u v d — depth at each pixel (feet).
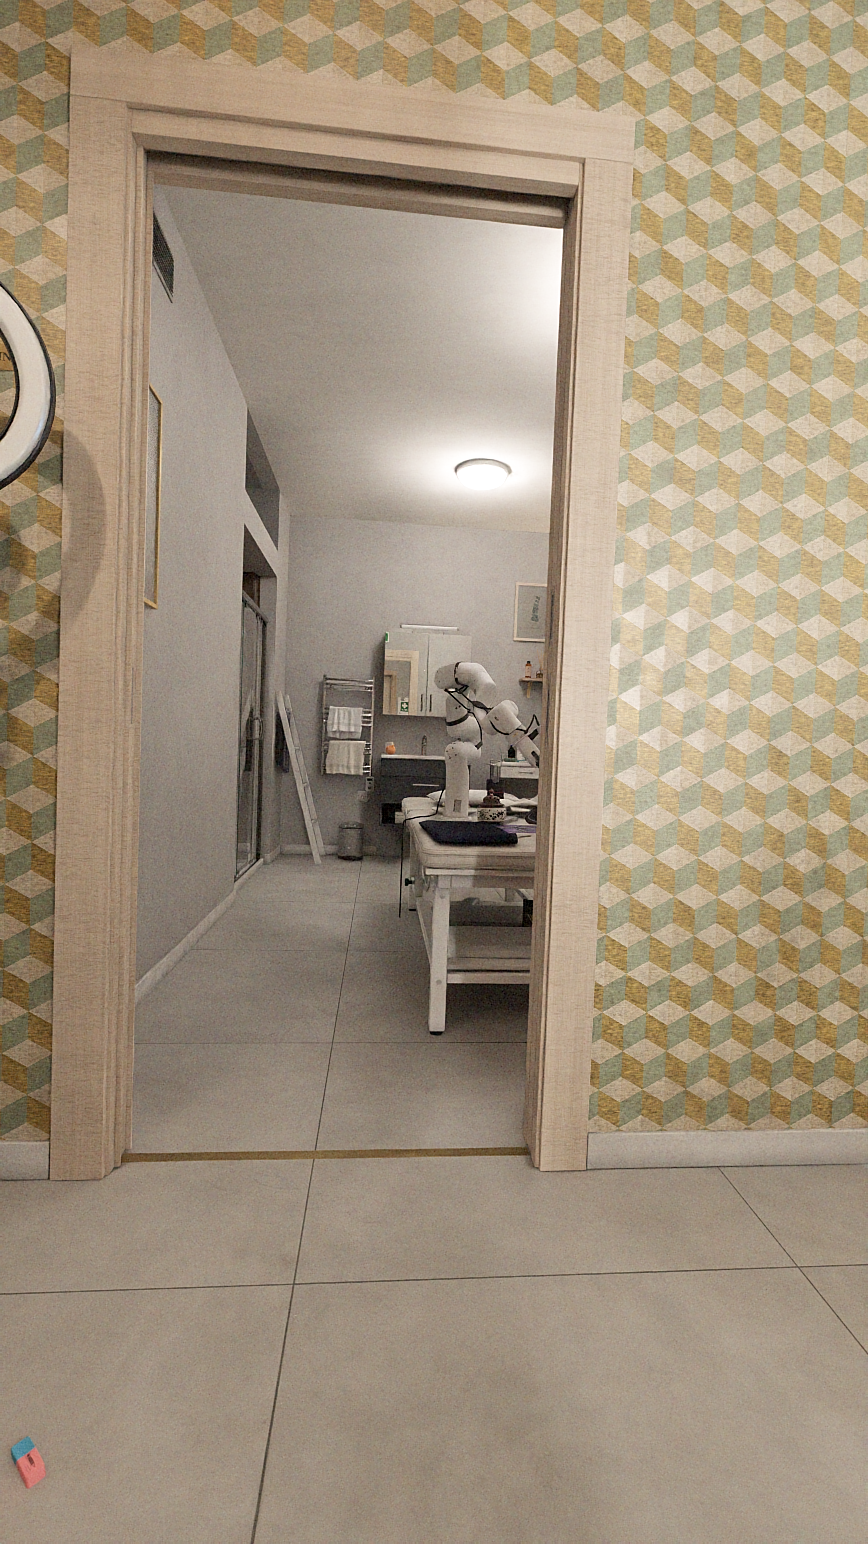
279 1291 3.562
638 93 4.482
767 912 4.785
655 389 4.569
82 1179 4.381
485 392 11.002
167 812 8.108
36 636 4.270
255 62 4.257
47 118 4.160
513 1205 4.307
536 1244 3.974
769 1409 3.017
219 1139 4.897
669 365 4.571
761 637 4.703
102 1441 2.771
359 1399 2.991
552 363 10.110
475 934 7.295
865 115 4.628
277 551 15.555
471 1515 2.554
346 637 17.533
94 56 4.128
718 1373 3.185
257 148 4.290
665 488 4.601
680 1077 4.774
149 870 7.537
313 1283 3.623
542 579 17.940
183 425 8.194
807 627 4.731
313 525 17.349
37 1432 2.796
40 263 4.188
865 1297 3.673
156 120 4.217
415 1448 2.791
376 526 17.494
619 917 4.688
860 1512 2.616
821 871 4.810
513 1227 4.108
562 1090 4.651
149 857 7.521
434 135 4.329
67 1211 4.098
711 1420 2.957
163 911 8.089
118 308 4.196
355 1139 4.962
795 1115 4.864
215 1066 5.989
